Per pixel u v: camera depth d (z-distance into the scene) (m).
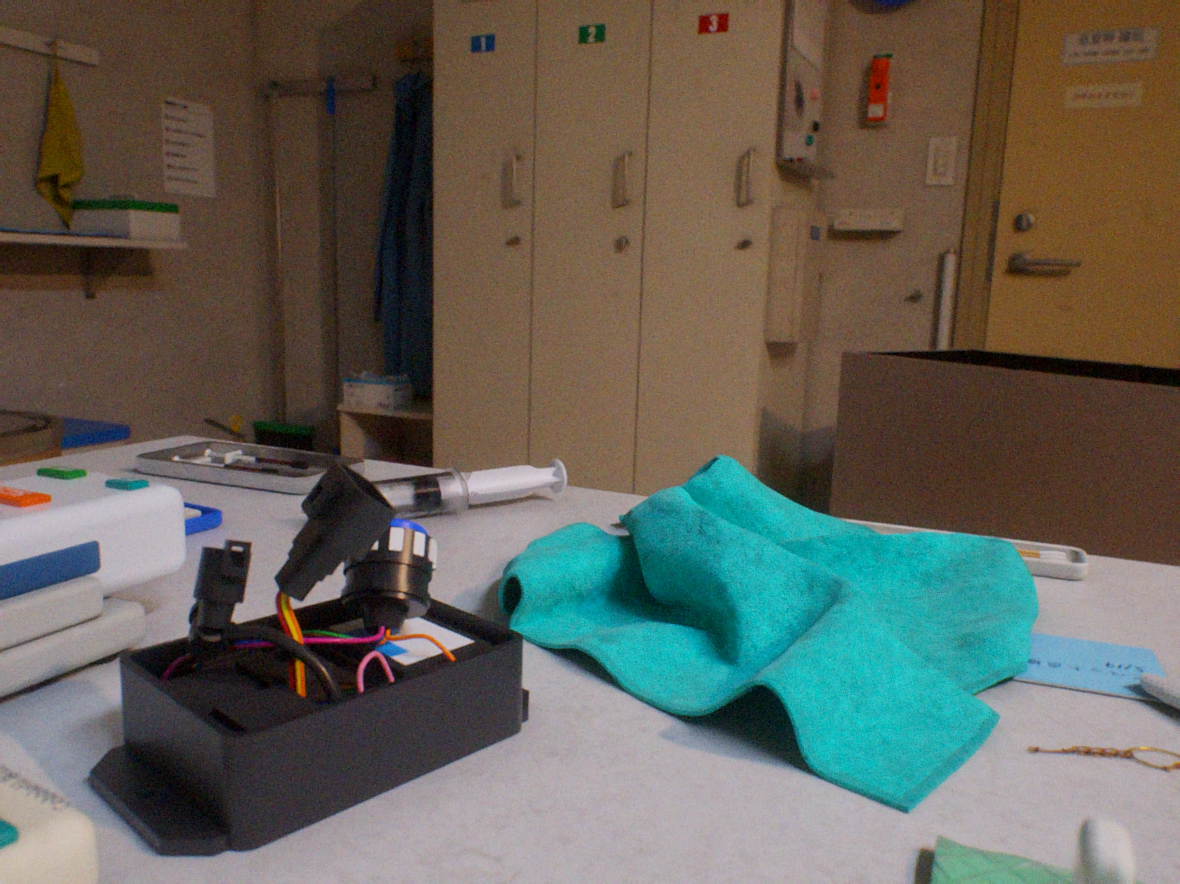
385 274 3.074
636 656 0.388
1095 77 2.262
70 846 0.230
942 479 1.773
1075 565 0.528
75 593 0.362
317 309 3.381
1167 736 0.348
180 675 0.318
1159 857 0.273
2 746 0.317
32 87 2.641
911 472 1.833
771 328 2.220
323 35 3.199
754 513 0.545
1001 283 2.413
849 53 2.498
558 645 0.404
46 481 0.417
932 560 0.505
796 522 0.559
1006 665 0.384
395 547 0.328
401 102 2.992
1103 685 0.387
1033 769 0.321
